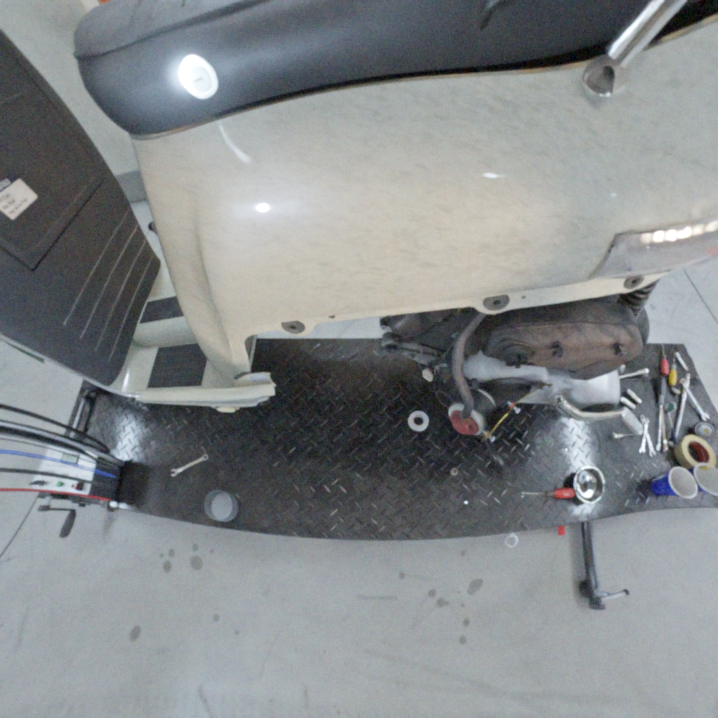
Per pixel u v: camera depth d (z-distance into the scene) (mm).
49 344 516
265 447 973
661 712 765
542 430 981
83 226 542
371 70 228
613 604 864
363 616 894
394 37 202
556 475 912
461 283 365
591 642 821
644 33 183
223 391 665
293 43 207
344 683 793
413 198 292
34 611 883
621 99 217
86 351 598
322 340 1140
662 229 267
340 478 932
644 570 905
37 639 853
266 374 652
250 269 373
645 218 263
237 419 1015
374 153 273
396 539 851
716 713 773
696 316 1412
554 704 763
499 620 867
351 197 299
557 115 230
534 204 276
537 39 201
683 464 883
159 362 765
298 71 226
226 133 274
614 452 931
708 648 822
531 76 219
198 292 485
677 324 1388
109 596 894
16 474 1083
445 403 721
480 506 884
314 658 827
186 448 968
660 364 1073
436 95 238
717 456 901
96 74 246
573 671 792
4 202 405
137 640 840
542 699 767
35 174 440
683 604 862
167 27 213
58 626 863
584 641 823
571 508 861
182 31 212
